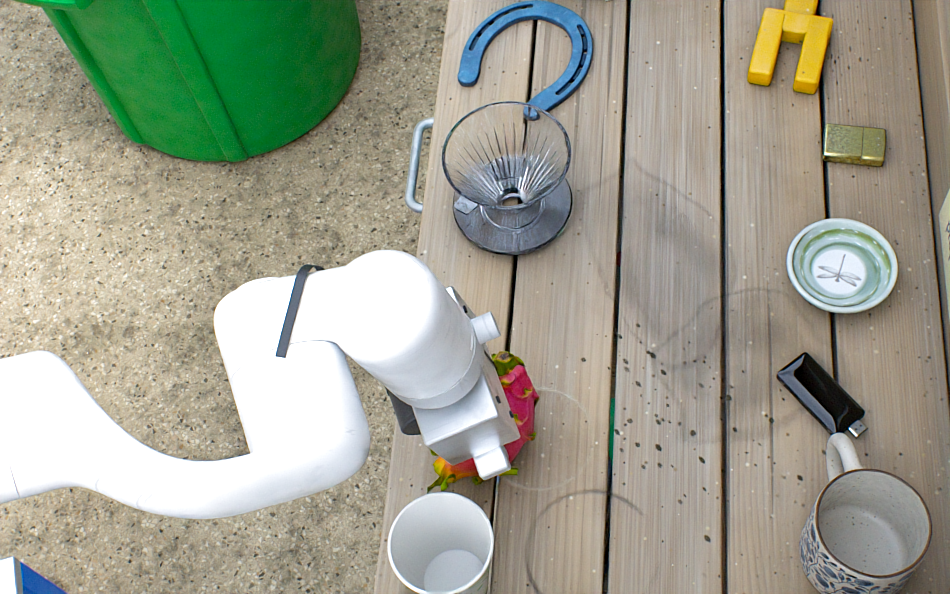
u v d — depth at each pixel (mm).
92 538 1936
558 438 1087
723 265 1293
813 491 1046
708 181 1197
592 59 1278
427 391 842
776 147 1209
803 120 1222
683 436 1078
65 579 1909
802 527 1033
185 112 2098
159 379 2057
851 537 1020
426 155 2222
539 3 1308
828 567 945
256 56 2017
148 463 727
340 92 2261
